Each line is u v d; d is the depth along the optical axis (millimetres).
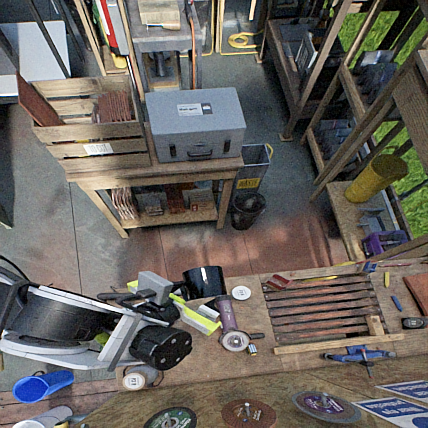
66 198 1579
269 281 622
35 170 1613
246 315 649
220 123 813
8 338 105
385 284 670
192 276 269
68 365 106
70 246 1516
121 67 1631
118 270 1496
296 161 1681
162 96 828
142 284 152
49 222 1544
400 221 1427
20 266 1484
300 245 1560
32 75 1472
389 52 1120
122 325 131
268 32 1631
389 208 1454
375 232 1227
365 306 703
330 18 1448
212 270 264
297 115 1520
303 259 1542
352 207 1374
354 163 1548
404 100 862
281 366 626
